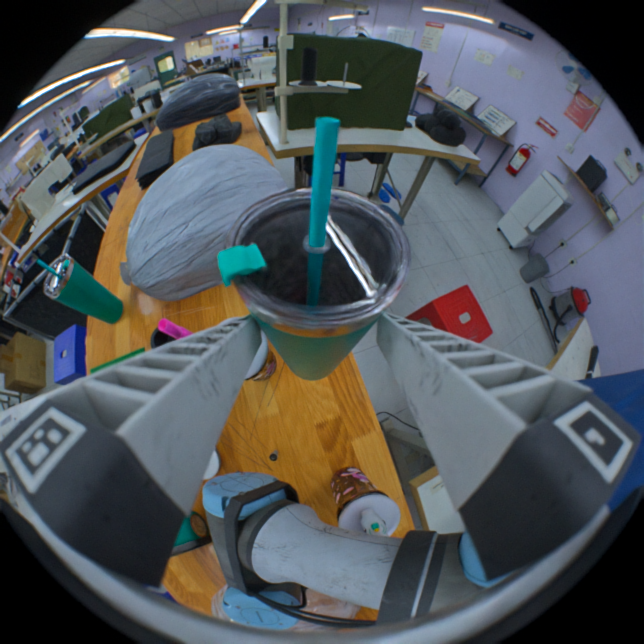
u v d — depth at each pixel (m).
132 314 0.382
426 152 0.749
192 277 0.356
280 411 0.348
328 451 0.330
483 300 1.362
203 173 0.285
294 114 0.612
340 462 0.324
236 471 0.300
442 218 1.622
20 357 0.584
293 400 0.356
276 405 0.351
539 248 1.539
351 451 0.332
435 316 0.805
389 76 0.490
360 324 0.085
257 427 0.336
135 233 0.303
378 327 0.115
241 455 0.316
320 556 0.094
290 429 0.339
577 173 0.629
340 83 0.462
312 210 0.078
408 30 1.008
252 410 0.345
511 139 1.210
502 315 1.336
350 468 0.313
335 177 1.679
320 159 0.057
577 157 0.581
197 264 0.337
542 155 0.970
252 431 0.332
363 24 1.403
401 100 0.608
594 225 0.745
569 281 1.255
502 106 1.012
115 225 0.471
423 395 0.061
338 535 0.112
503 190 1.702
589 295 1.024
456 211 1.694
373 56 0.395
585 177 0.562
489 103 1.130
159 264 0.301
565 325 1.402
